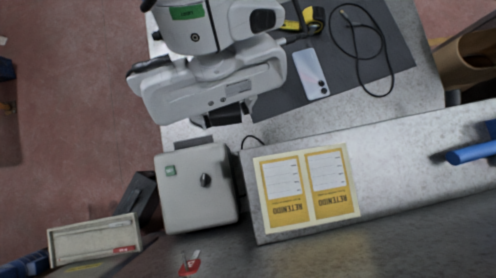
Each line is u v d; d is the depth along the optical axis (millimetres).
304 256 252
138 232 688
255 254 288
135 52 1533
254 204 321
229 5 173
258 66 262
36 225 1391
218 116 313
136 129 1468
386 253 217
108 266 593
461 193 323
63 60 1527
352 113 614
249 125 609
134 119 1476
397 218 302
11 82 1507
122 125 1471
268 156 328
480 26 896
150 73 225
